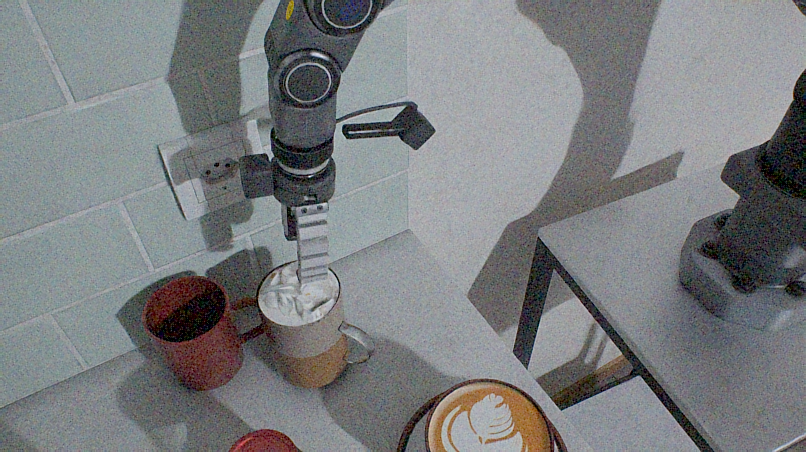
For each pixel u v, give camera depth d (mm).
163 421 618
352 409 624
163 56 486
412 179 742
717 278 741
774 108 1145
